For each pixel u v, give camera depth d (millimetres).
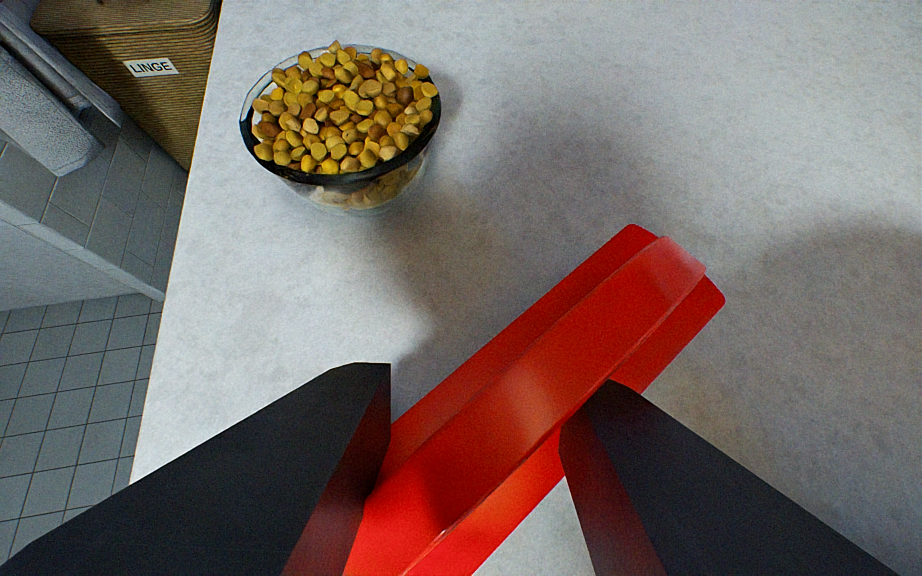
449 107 236
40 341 1074
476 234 196
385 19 273
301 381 163
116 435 975
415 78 180
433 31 268
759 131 233
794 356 173
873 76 259
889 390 167
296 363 166
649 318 93
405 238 194
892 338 177
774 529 57
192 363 165
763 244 198
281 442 70
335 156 155
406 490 81
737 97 246
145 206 1071
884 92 252
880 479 152
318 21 270
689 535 55
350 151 159
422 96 175
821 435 158
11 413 992
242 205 201
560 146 224
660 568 51
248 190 205
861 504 148
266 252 189
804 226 204
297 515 54
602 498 73
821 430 159
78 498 914
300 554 52
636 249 146
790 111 242
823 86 253
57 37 799
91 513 53
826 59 265
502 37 267
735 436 157
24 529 885
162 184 1153
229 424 155
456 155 219
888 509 147
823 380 168
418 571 101
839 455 155
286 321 174
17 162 748
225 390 160
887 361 173
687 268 109
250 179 208
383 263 188
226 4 276
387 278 184
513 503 109
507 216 202
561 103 240
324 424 76
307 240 193
